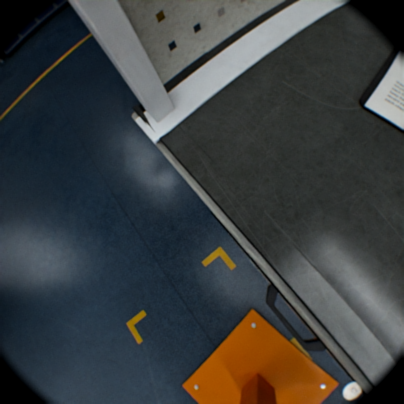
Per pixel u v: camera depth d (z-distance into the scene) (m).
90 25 0.155
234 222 0.226
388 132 0.213
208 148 0.259
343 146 0.221
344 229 0.200
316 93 0.245
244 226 0.222
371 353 0.165
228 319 0.969
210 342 0.959
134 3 0.183
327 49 0.259
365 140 0.217
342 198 0.208
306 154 0.229
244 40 0.289
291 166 0.229
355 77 0.239
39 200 1.445
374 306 0.176
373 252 0.188
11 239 1.420
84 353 1.076
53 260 1.280
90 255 1.226
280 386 0.831
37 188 1.482
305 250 0.204
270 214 0.221
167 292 1.067
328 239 0.201
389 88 0.221
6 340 1.214
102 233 1.246
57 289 1.219
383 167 0.206
